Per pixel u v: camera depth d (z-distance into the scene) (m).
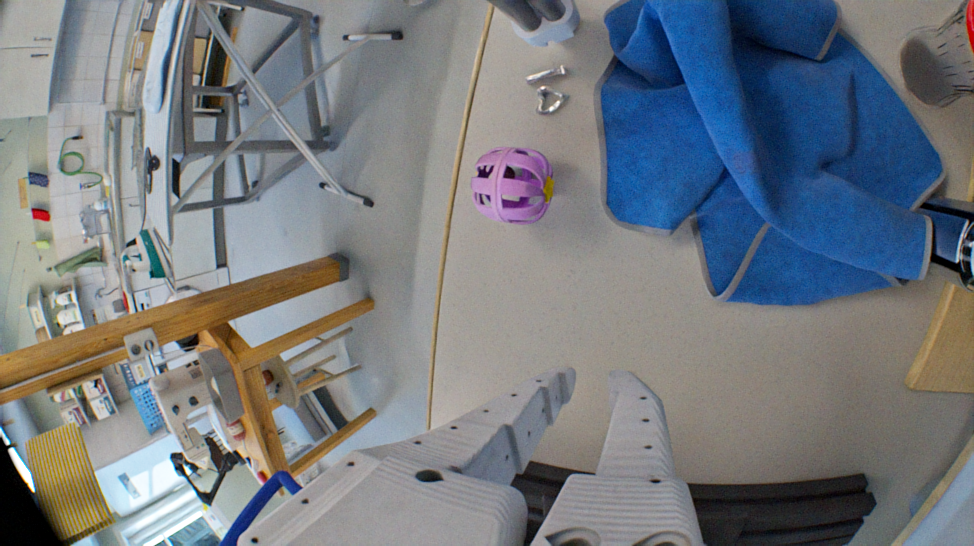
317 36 1.457
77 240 0.997
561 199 0.229
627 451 0.061
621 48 0.191
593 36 0.210
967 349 0.132
